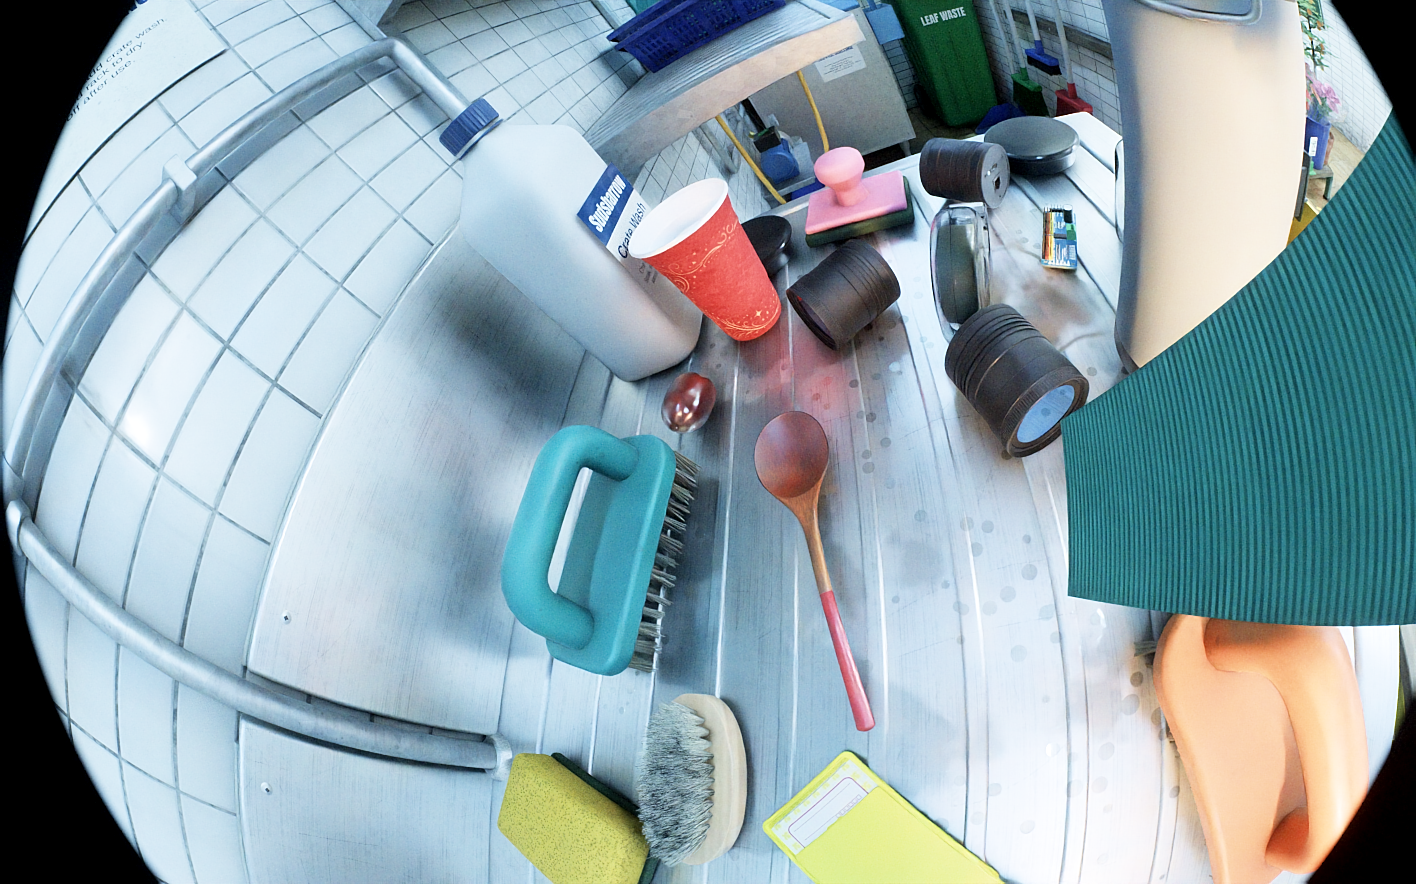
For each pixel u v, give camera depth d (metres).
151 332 0.103
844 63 1.436
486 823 0.216
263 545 0.172
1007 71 1.419
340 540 0.212
